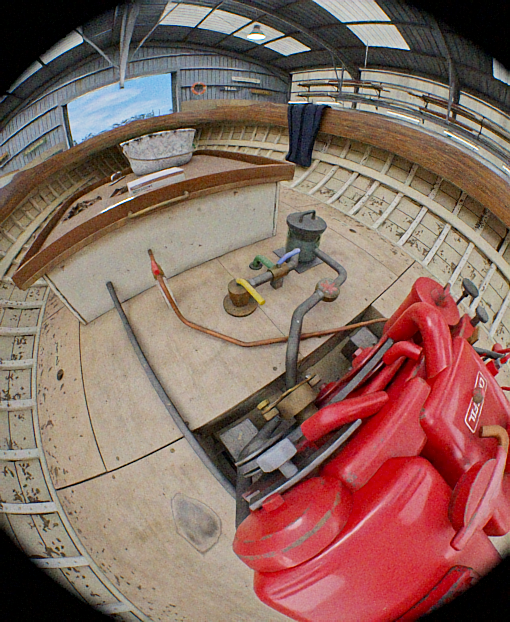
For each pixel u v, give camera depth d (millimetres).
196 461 244
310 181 1008
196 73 3310
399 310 281
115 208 258
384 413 127
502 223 348
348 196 877
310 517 61
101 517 126
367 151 745
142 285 442
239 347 379
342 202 886
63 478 143
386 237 708
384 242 680
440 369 130
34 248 228
